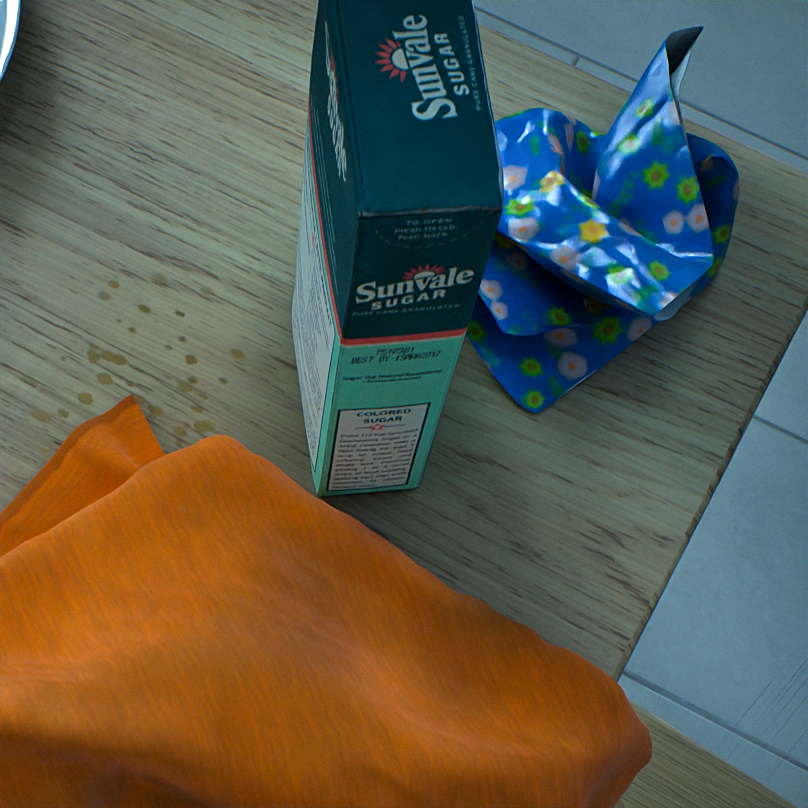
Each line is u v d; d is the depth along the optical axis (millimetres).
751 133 1462
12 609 483
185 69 580
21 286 550
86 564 495
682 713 1277
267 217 559
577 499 523
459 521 521
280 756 453
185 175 565
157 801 473
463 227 364
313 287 453
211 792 451
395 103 365
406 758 462
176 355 541
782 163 567
